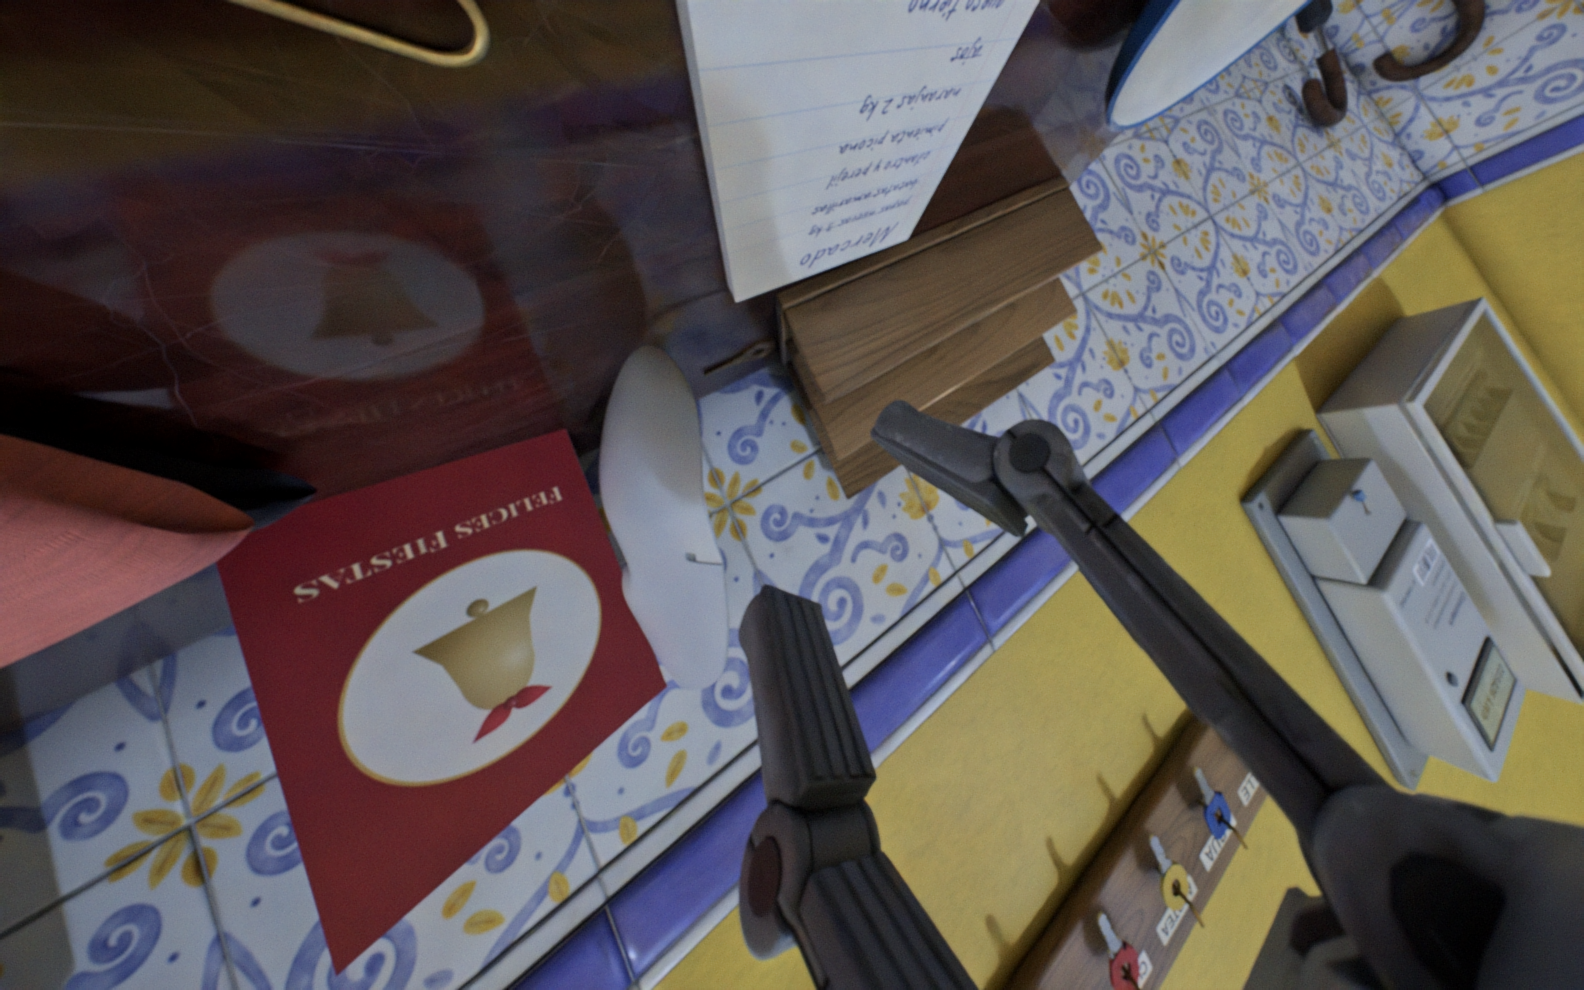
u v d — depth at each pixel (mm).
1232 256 518
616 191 100
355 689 137
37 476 70
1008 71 142
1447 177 713
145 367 78
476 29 60
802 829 60
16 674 142
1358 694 403
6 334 63
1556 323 683
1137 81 175
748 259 143
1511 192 672
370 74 59
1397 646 376
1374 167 690
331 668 136
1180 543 399
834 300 208
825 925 51
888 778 281
